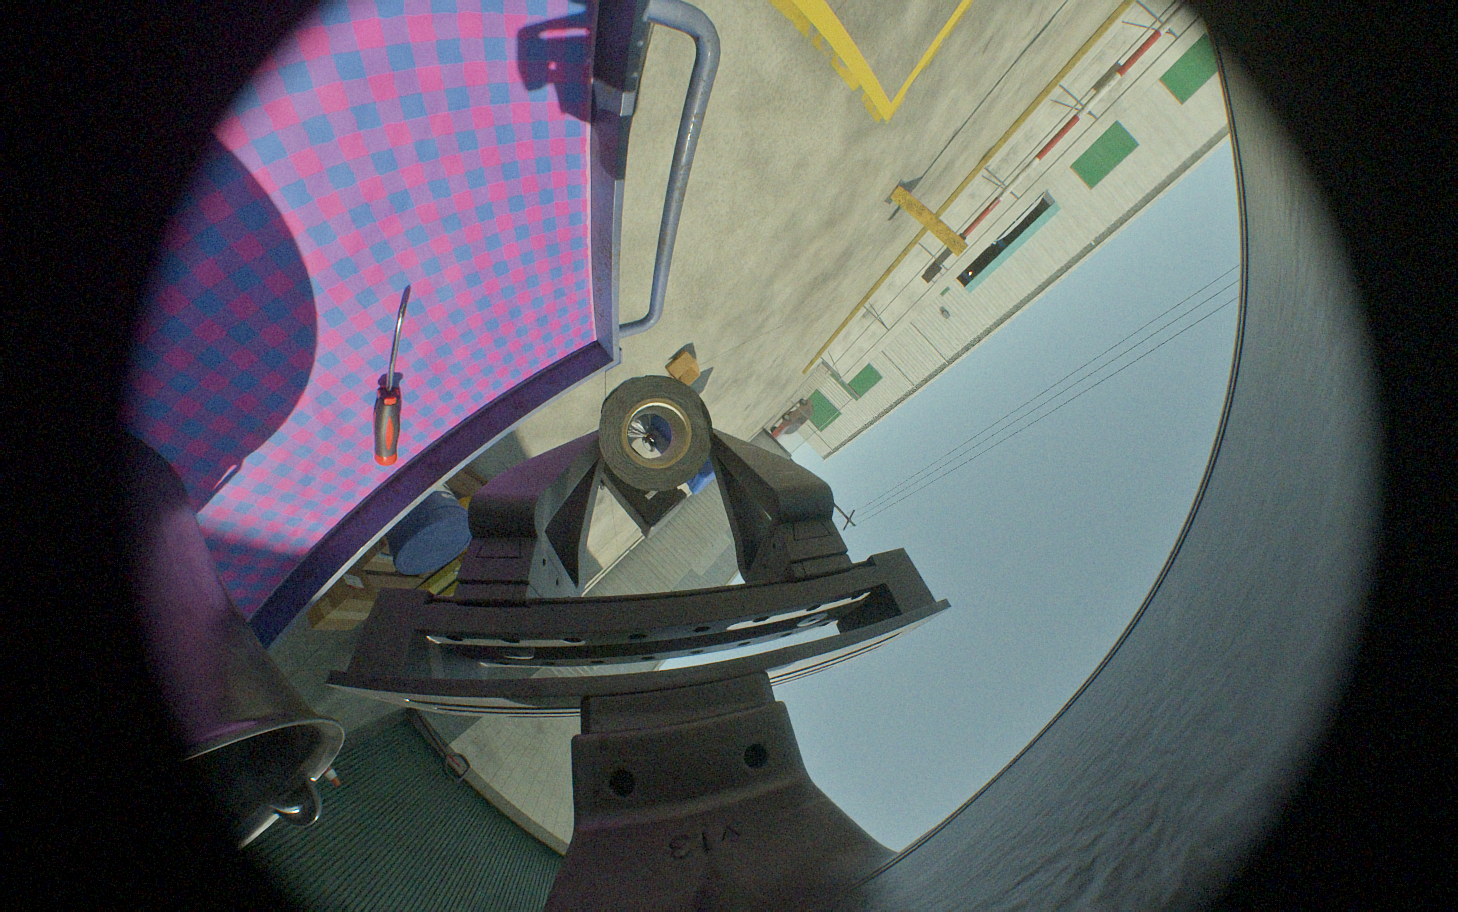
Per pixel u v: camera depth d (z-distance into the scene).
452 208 0.131
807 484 0.086
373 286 0.117
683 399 0.121
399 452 0.233
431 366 0.215
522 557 0.055
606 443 0.109
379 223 0.092
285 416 0.094
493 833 1.543
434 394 0.239
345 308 0.106
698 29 0.103
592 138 0.167
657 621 0.055
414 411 0.226
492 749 2.609
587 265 0.298
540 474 0.072
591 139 0.168
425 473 0.266
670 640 0.073
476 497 0.055
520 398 0.355
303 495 0.132
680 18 0.090
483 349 0.263
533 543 0.059
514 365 0.323
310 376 0.103
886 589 0.074
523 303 0.266
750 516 0.117
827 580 0.072
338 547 0.181
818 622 0.086
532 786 2.577
